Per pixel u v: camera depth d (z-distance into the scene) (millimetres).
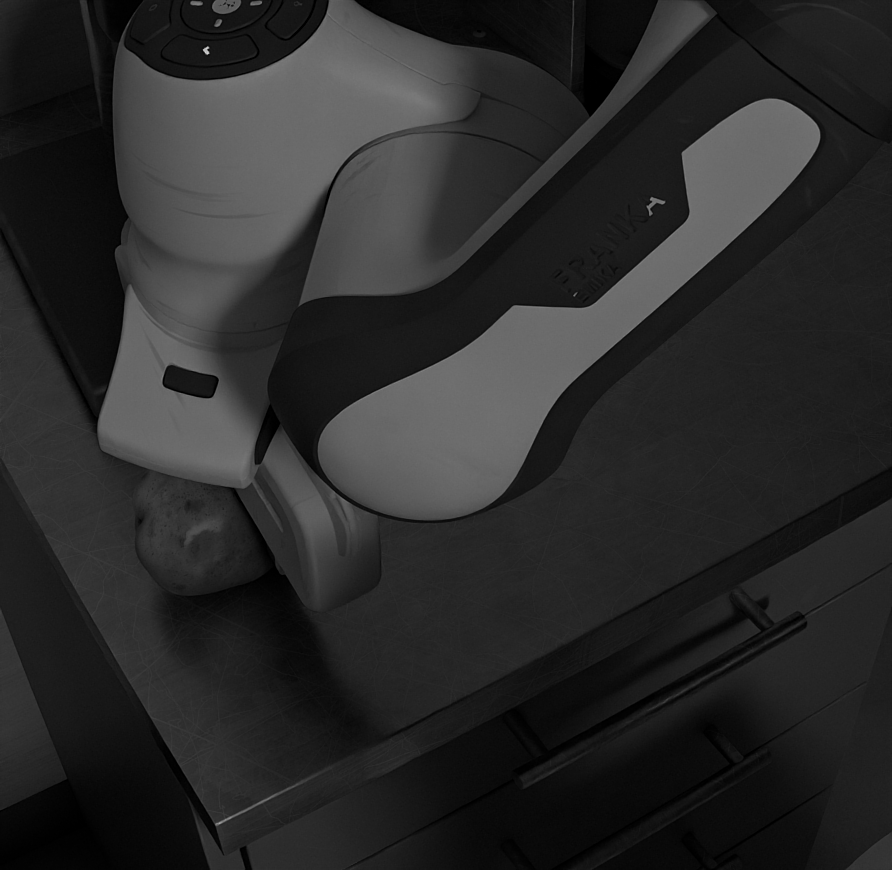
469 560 792
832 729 1140
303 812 719
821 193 409
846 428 851
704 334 909
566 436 496
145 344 602
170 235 550
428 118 522
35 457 853
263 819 704
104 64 945
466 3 1173
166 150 516
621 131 405
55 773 1624
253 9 504
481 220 501
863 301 928
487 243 446
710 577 790
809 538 825
